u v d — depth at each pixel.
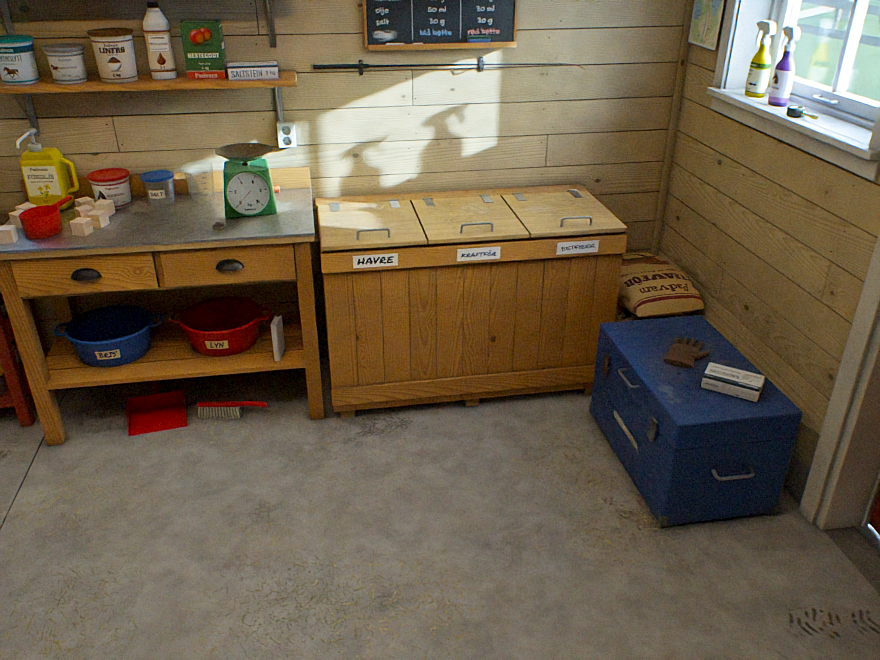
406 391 3.202
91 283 2.788
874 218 2.297
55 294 2.785
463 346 3.165
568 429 3.187
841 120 2.574
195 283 2.856
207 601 2.385
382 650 2.226
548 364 3.281
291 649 2.229
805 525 2.689
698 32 3.184
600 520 2.706
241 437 3.135
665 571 2.497
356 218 3.099
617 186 3.558
